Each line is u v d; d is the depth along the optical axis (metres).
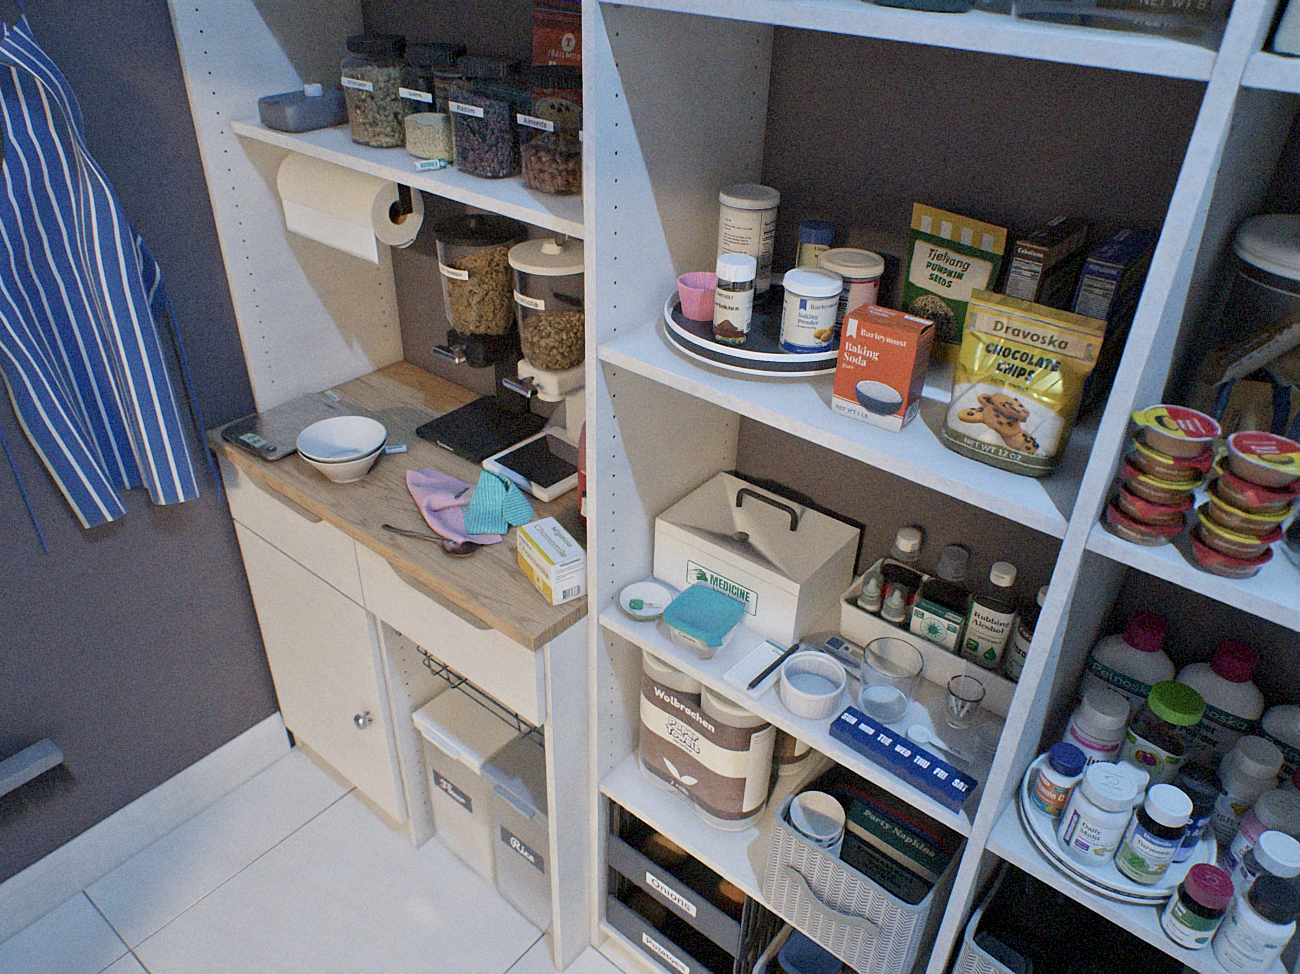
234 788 2.263
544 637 1.428
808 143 1.326
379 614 1.729
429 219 1.919
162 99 1.602
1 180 1.444
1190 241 0.777
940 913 1.399
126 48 1.533
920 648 1.358
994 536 1.391
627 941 1.879
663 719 1.585
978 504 0.981
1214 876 1.015
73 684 1.862
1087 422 1.102
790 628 1.412
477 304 1.716
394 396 2.028
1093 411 1.126
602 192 1.144
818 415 1.097
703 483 1.594
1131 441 0.915
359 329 2.056
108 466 1.757
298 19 1.710
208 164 1.680
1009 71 1.125
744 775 1.536
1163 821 1.037
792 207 1.383
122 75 1.543
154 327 1.628
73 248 1.566
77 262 1.578
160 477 1.721
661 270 1.291
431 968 1.916
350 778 2.171
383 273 2.051
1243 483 0.815
